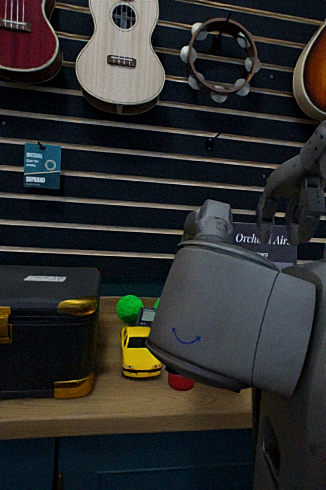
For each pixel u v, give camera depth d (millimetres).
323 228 1028
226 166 962
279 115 976
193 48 858
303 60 876
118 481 470
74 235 908
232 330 154
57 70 817
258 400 238
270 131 975
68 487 458
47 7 781
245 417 481
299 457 147
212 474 493
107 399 486
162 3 897
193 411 470
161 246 950
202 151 947
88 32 872
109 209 918
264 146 976
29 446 445
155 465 477
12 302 457
